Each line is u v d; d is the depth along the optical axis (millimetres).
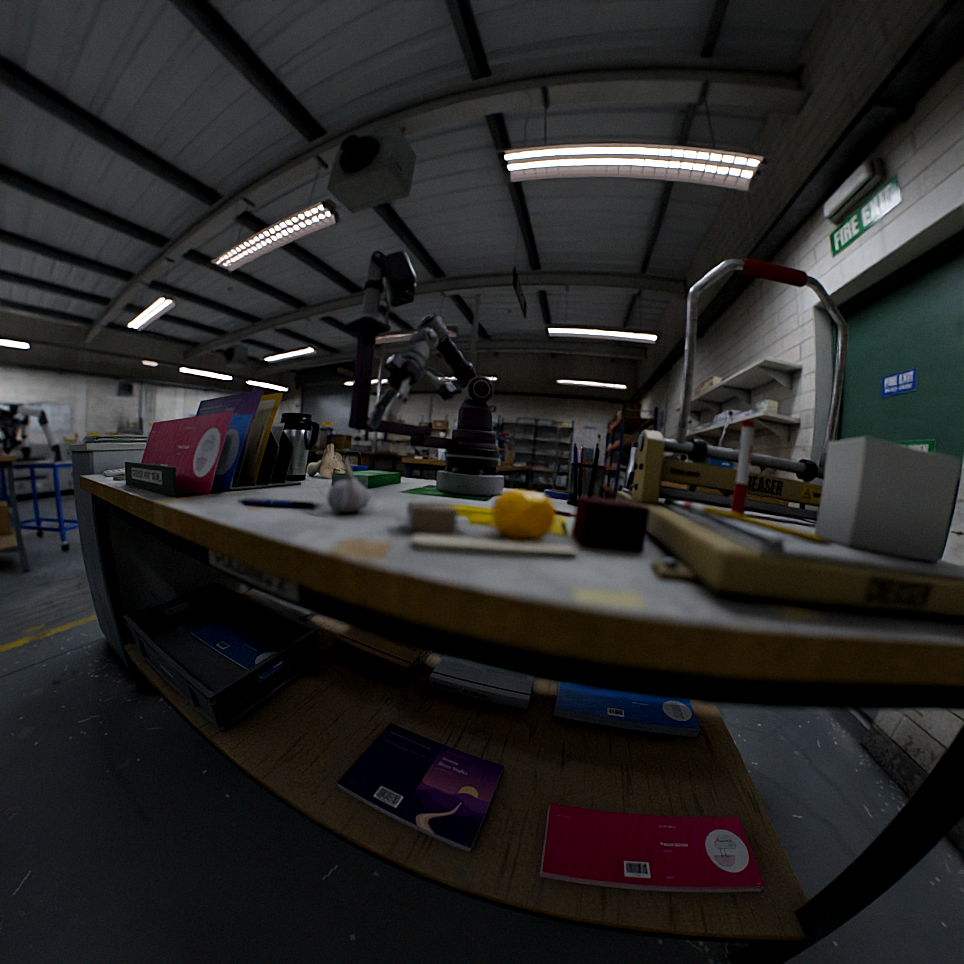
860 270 710
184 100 970
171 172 1520
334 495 395
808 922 171
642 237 2729
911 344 621
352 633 1028
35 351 3134
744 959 214
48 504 2757
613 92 993
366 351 482
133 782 458
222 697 562
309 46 869
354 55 977
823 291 303
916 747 407
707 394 2294
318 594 307
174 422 530
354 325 466
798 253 1092
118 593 699
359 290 4721
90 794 372
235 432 502
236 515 342
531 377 7680
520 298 2981
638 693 219
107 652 856
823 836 386
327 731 646
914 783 369
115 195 1542
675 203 2067
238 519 324
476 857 392
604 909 286
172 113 1028
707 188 1747
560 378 6300
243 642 890
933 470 158
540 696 858
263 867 403
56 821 279
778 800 534
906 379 672
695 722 670
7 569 1074
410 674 912
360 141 1285
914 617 139
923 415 613
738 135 1146
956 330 430
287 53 879
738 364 2075
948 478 149
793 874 251
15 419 1197
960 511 425
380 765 562
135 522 483
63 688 601
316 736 623
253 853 426
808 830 417
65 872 213
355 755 593
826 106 541
